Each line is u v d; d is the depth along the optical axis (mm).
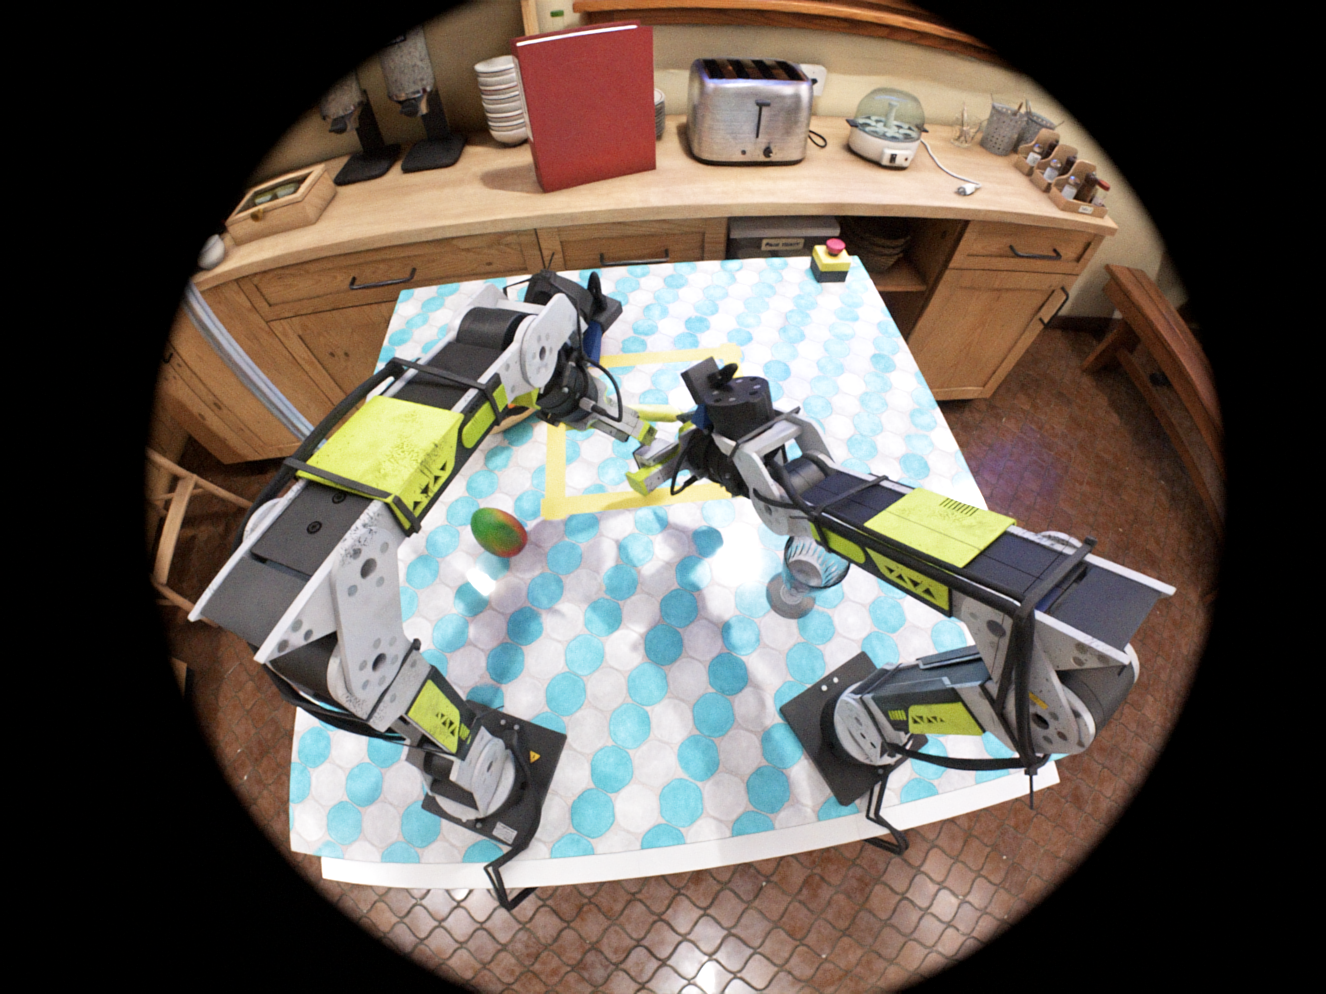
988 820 1171
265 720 1251
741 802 549
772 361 915
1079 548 235
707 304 996
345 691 237
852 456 805
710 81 958
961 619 268
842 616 667
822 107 1295
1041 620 215
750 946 1034
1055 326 2186
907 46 1131
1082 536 1618
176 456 1698
